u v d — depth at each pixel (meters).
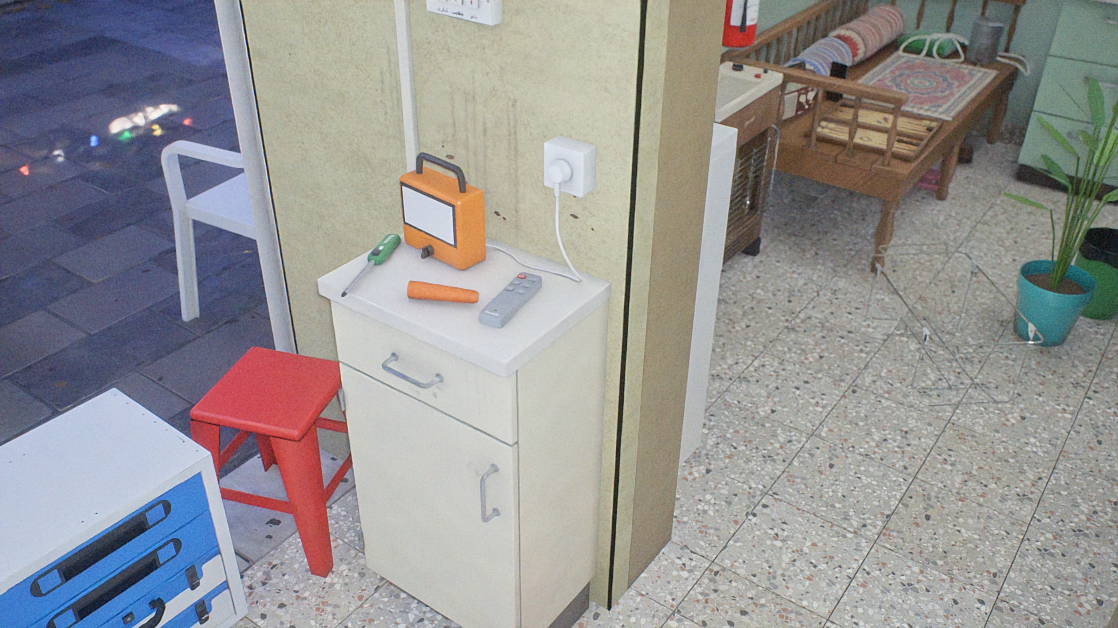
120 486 1.919
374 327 1.815
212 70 5.414
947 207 4.072
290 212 2.338
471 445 1.796
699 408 2.641
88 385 2.991
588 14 1.595
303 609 2.276
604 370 1.929
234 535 2.471
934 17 4.600
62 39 5.857
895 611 2.288
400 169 2.036
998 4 4.414
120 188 4.149
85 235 3.796
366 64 1.958
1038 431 2.848
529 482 1.822
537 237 1.886
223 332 3.241
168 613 2.063
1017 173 4.365
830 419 2.885
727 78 3.311
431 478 1.925
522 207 1.875
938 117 3.783
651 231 1.807
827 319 3.342
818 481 2.659
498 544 1.886
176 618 2.087
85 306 3.367
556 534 1.995
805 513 2.556
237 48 2.242
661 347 2.019
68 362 3.091
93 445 2.021
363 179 2.122
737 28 3.390
